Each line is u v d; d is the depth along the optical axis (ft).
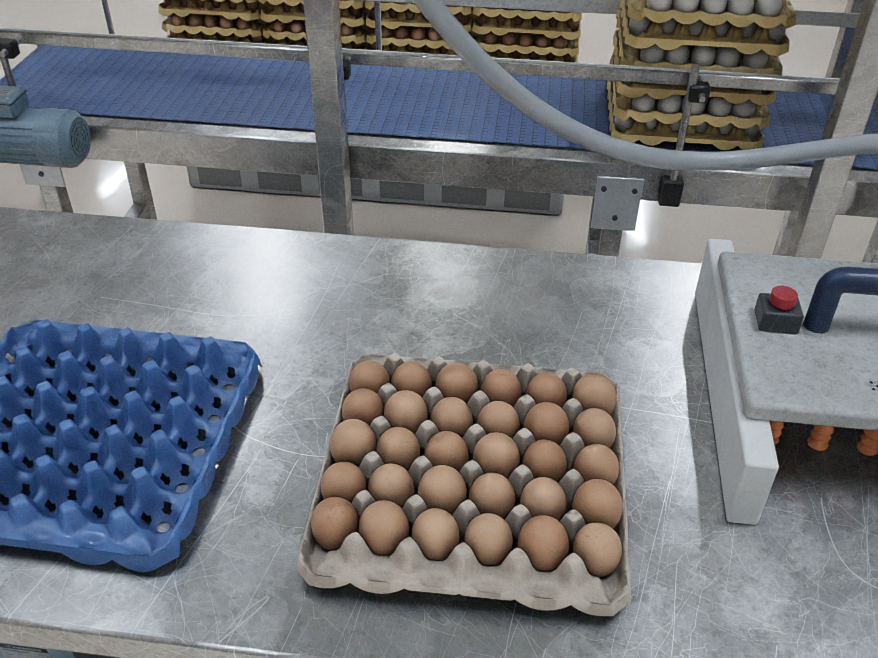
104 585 2.655
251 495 2.915
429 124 6.106
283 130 6.046
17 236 4.018
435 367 3.165
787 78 5.390
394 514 2.618
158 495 2.814
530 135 5.999
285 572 2.694
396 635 2.538
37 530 2.705
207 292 3.721
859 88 4.857
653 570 2.709
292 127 6.059
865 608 2.615
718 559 2.740
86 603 2.608
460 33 2.627
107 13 7.052
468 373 3.081
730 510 2.810
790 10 5.351
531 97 2.792
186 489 2.931
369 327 3.559
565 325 3.577
